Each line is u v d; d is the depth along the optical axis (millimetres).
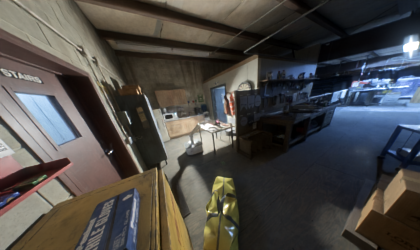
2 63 560
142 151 1920
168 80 3659
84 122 1016
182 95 3730
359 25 2452
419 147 1232
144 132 1851
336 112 4717
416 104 4428
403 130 2442
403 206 603
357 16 2095
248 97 1970
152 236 287
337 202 1123
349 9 1853
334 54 3026
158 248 268
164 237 301
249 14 1769
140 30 1941
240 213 1132
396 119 3123
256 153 2110
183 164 2165
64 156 718
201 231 1018
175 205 658
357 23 2356
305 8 1747
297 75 2880
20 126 417
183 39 2402
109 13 1516
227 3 1512
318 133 2830
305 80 3121
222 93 4068
